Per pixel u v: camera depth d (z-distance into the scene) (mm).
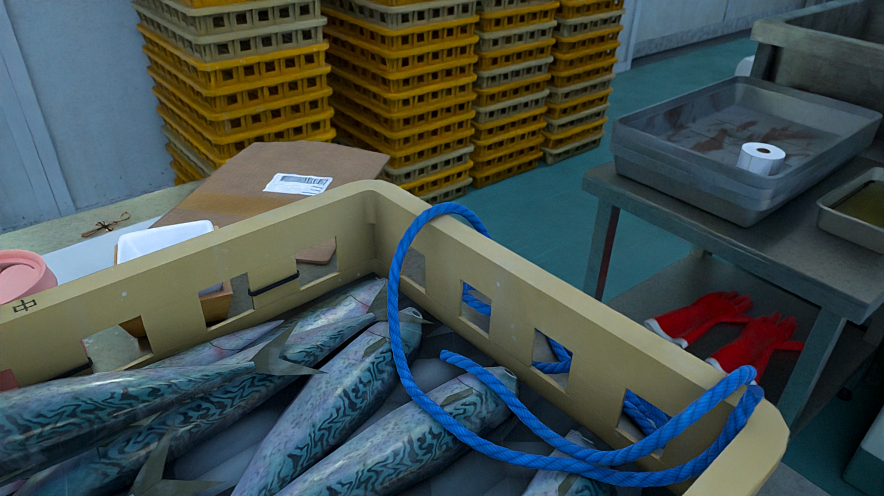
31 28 1967
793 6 5464
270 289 525
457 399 440
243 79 1736
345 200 543
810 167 1175
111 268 445
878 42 1991
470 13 2156
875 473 1353
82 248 646
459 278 503
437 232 503
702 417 365
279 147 879
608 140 3089
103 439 375
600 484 388
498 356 501
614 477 384
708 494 297
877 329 1508
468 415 430
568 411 458
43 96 2073
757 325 1556
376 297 539
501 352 496
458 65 2206
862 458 1366
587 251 2230
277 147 880
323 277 570
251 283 513
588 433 437
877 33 1984
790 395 1179
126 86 2225
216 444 423
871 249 1110
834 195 1194
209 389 415
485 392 449
